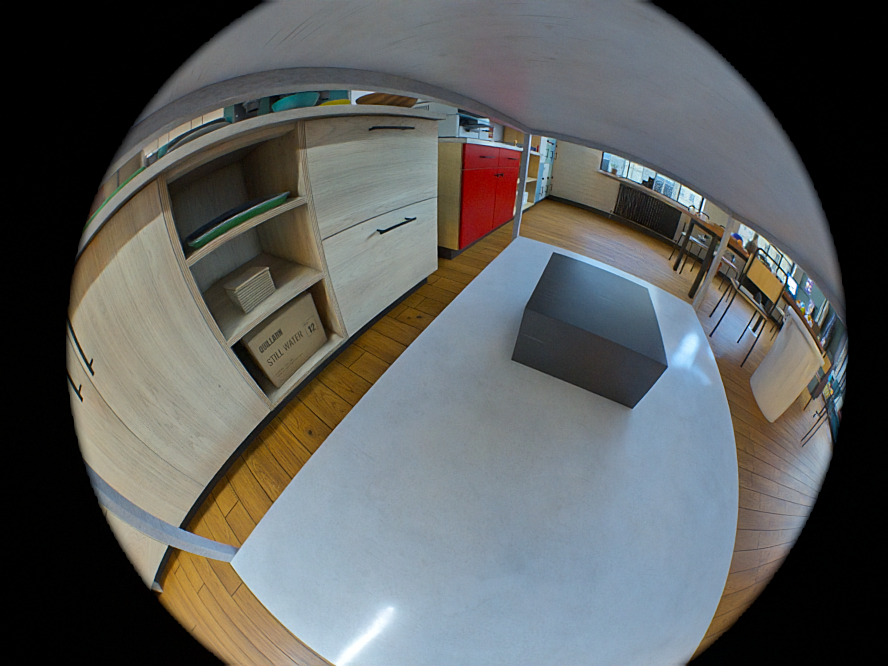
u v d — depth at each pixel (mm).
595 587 254
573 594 253
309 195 508
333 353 932
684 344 757
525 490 424
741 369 948
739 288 868
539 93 314
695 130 141
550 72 190
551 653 154
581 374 578
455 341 718
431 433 514
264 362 607
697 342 773
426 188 923
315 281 660
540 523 373
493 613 244
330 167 515
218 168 432
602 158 2787
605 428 518
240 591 236
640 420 525
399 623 221
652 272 1842
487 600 266
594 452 475
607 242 2263
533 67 186
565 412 555
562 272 692
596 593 243
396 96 559
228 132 196
